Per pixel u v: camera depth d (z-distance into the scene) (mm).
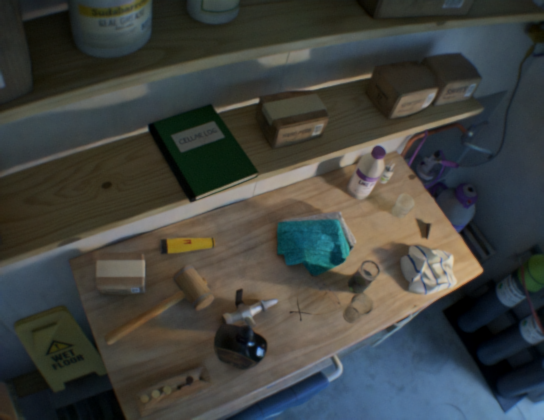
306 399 1338
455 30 1207
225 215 1422
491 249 2056
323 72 1112
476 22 826
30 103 522
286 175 1469
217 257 1343
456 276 1443
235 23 662
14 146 828
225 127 977
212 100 1013
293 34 669
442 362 2205
